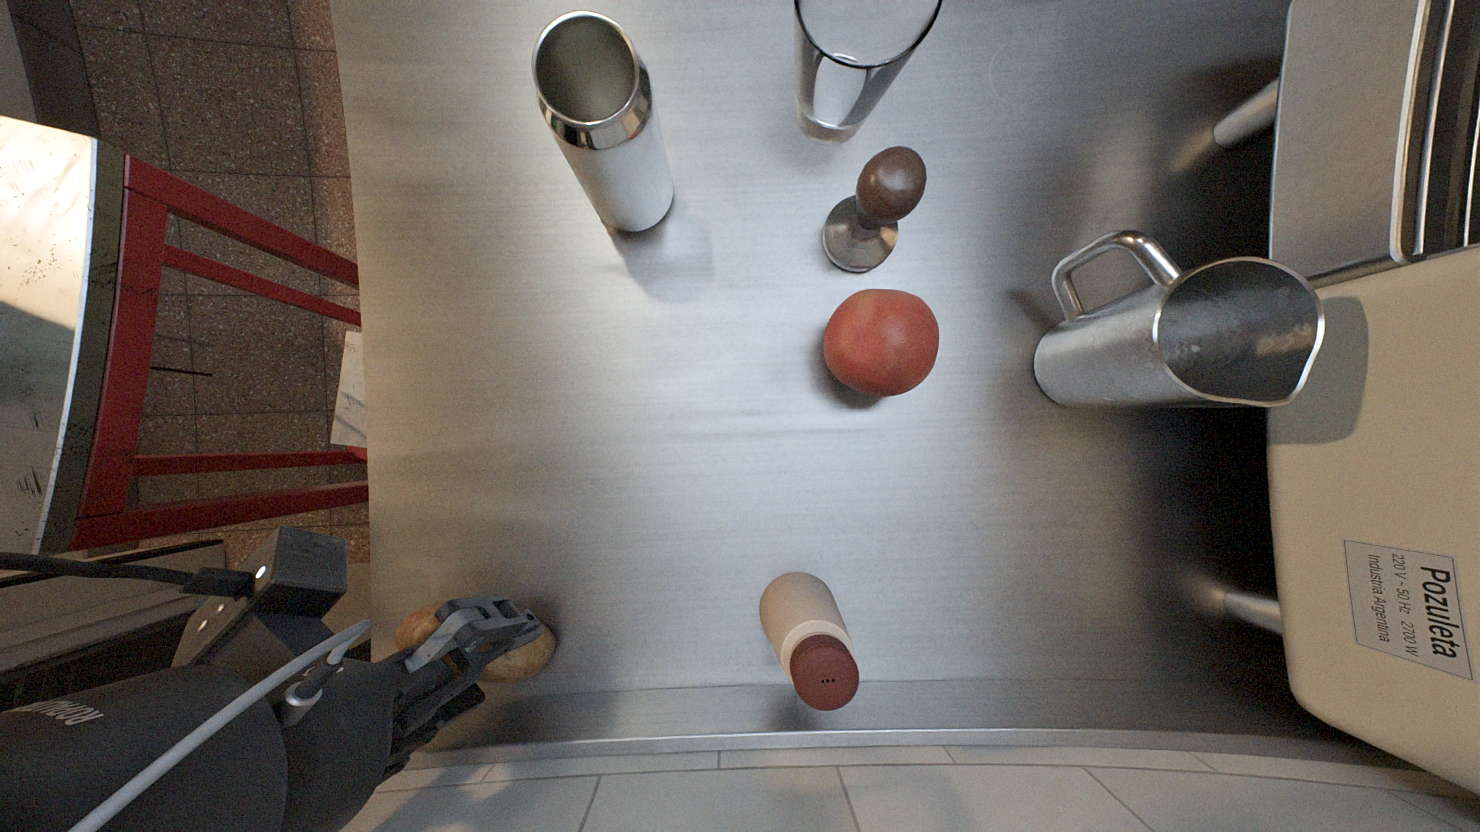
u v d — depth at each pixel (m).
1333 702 0.299
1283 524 0.311
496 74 0.370
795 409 0.370
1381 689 0.281
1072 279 0.370
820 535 0.370
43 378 0.405
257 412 1.270
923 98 0.370
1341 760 0.310
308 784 0.184
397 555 0.370
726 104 0.370
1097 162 0.370
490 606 0.273
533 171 0.370
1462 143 0.315
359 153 0.370
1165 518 0.370
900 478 0.370
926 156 0.370
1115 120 0.370
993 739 0.310
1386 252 0.276
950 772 0.288
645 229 0.370
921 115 0.370
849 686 0.261
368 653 0.486
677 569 0.370
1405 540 0.267
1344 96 0.294
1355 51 0.293
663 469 0.370
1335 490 0.288
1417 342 0.260
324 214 1.270
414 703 0.245
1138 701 0.342
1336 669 0.295
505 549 0.370
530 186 0.370
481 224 0.370
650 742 0.310
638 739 0.311
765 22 0.370
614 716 0.335
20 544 0.405
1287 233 0.313
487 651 0.283
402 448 0.370
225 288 1.270
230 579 0.241
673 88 0.370
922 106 0.370
